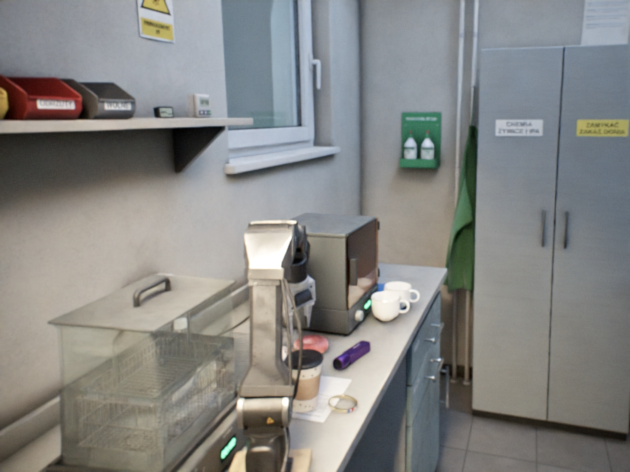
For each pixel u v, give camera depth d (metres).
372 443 1.711
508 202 2.436
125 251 1.308
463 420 2.646
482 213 2.474
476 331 2.565
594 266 2.381
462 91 2.829
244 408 0.877
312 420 1.110
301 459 0.963
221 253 1.705
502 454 2.392
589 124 2.300
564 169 2.353
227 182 1.720
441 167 2.918
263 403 0.881
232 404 1.007
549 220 2.401
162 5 1.398
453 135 2.875
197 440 0.901
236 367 1.279
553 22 2.668
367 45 2.926
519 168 2.401
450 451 2.409
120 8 1.265
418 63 2.868
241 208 1.808
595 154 2.312
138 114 1.331
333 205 2.639
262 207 1.947
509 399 2.572
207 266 1.636
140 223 1.353
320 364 1.133
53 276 1.121
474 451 2.411
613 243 2.346
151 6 1.359
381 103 2.953
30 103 0.858
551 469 2.300
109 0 1.234
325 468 0.965
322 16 2.504
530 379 2.531
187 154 1.451
